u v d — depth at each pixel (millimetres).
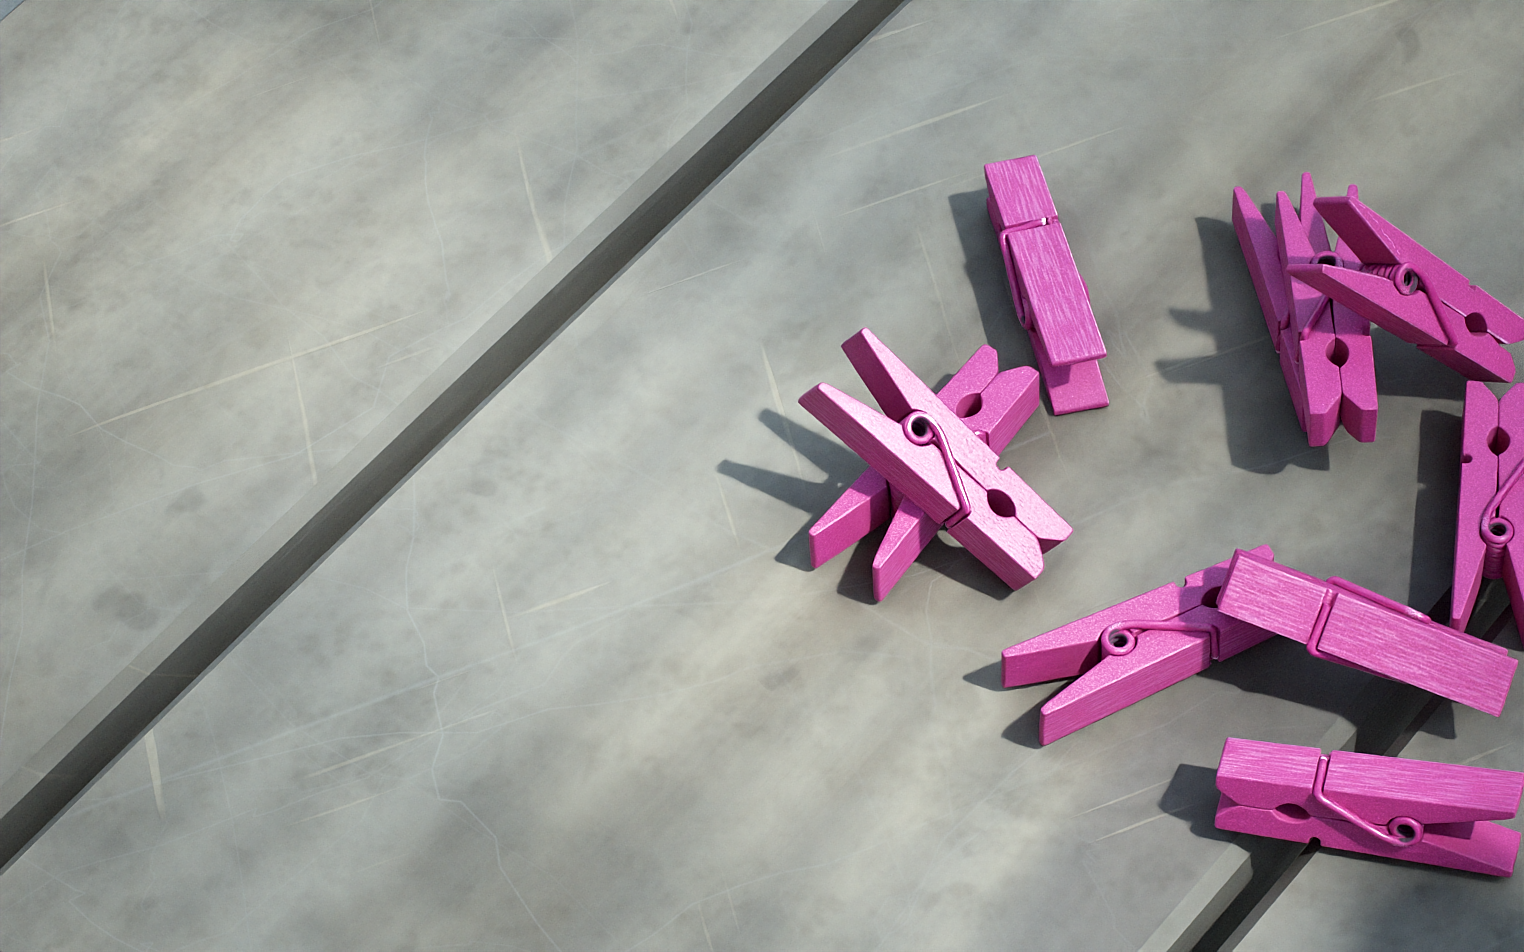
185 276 494
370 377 482
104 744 461
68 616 464
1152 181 490
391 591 463
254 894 440
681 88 506
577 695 452
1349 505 459
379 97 509
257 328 488
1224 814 429
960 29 508
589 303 487
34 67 518
